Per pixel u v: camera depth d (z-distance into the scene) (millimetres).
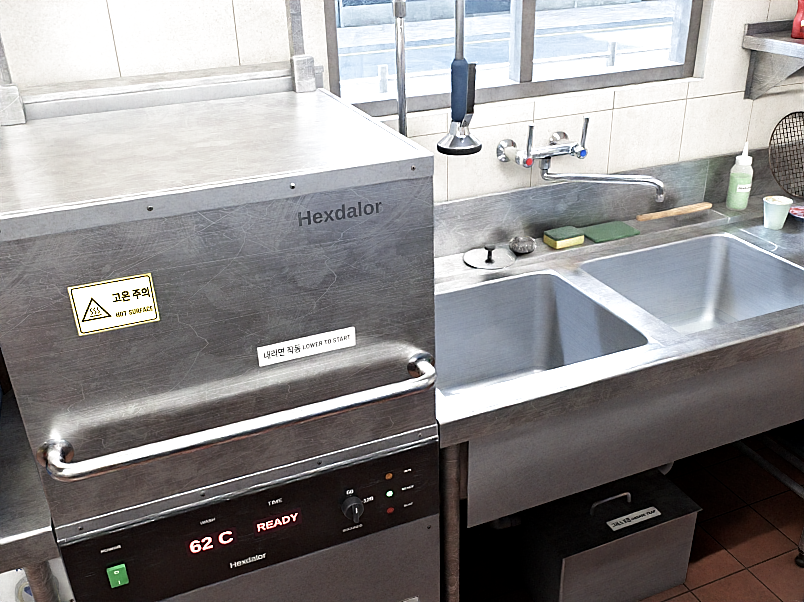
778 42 2101
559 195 2169
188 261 1122
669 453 1743
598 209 2242
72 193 1077
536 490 1623
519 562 2189
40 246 1035
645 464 1727
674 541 2089
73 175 1152
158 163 1195
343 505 1405
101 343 1122
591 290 1937
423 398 1392
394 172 1188
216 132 1354
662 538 2062
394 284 1271
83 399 1146
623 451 1680
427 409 1406
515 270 2056
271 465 1324
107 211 1048
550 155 2028
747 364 1721
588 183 2190
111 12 1577
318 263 1203
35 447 1148
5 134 1386
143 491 1248
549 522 2040
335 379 1303
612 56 5057
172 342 1163
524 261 2074
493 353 2095
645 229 2231
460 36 1480
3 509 1280
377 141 1271
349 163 1165
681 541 2101
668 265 2219
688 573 2222
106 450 1194
